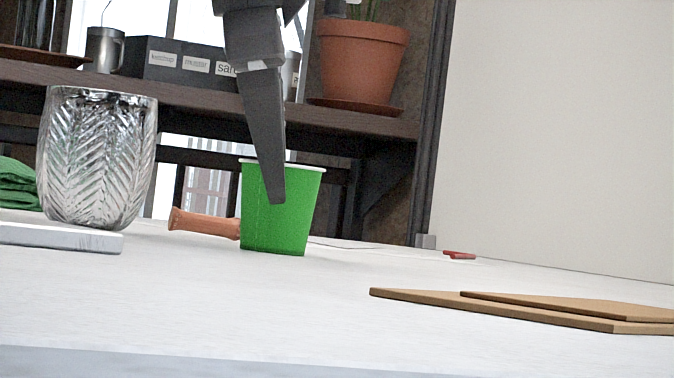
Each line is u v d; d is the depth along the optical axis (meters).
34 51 2.794
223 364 0.410
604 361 0.534
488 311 0.727
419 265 1.344
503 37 1.996
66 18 5.151
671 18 1.746
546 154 1.901
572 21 1.887
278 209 1.194
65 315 0.462
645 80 1.771
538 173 1.910
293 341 0.467
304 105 3.035
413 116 3.361
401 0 3.448
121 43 3.049
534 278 1.368
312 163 3.695
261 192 1.195
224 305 0.583
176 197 3.277
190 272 0.785
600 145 1.822
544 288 1.155
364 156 3.390
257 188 1.197
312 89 3.731
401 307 0.704
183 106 2.932
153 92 2.894
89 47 3.072
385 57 3.201
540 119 1.918
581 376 0.466
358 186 3.391
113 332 0.428
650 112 1.758
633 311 0.767
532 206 1.913
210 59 3.118
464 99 2.051
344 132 3.188
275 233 1.196
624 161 1.785
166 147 3.242
